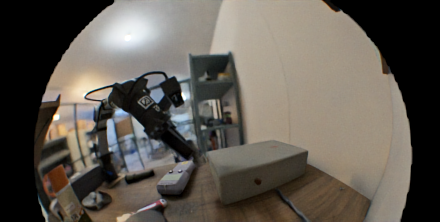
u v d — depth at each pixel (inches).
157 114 6.75
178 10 14.34
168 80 5.14
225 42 32.13
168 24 23.08
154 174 16.98
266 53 15.32
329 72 6.00
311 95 10.62
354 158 6.07
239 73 31.36
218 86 38.87
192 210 8.72
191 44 50.68
